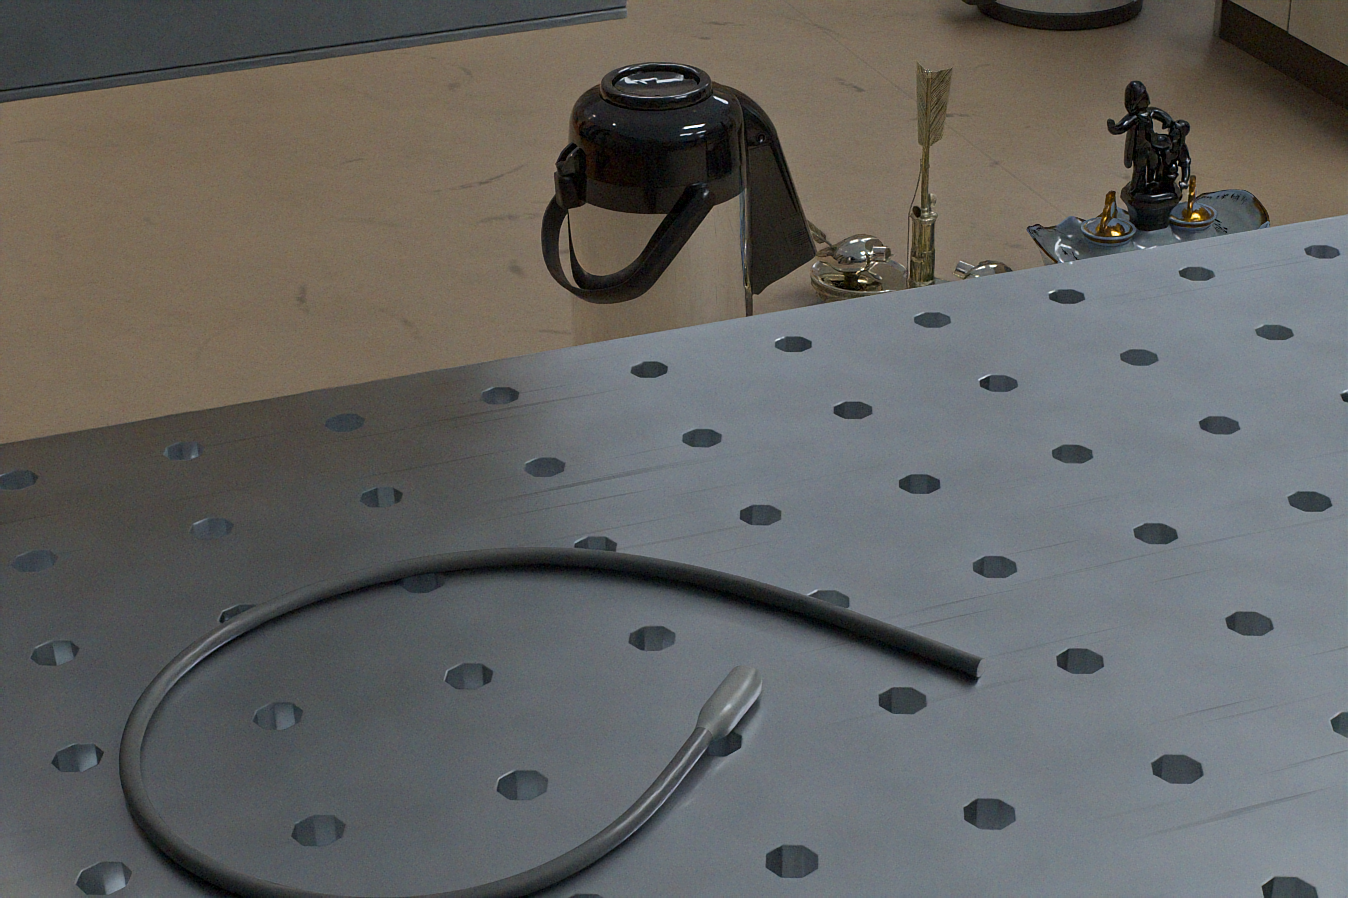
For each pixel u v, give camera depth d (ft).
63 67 2.462
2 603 2.150
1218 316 2.614
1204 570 2.154
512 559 2.177
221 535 2.285
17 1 2.416
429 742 1.947
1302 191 9.761
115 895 1.785
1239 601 2.107
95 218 9.793
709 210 7.252
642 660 2.046
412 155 10.329
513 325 8.815
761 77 11.094
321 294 9.092
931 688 1.999
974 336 2.584
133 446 2.406
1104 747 1.921
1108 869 1.786
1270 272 2.712
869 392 2.474
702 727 1.917
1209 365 2.511
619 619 2.104
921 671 2.022
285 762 1.928
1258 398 2.443
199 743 1.953
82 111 10.897
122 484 2.338
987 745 1.927
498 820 1.854
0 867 1.817
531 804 1.871
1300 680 1.997
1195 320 2.607
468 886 1.785
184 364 8.591
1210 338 2.567
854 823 1.841
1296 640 2.050
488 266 9.285
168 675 2.014
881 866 1.795
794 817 1.849
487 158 10.279
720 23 11.787
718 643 2.066
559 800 1.875
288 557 2.209
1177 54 11.244
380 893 1.780
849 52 11.371
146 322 8.908
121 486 2.334
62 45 2.452
